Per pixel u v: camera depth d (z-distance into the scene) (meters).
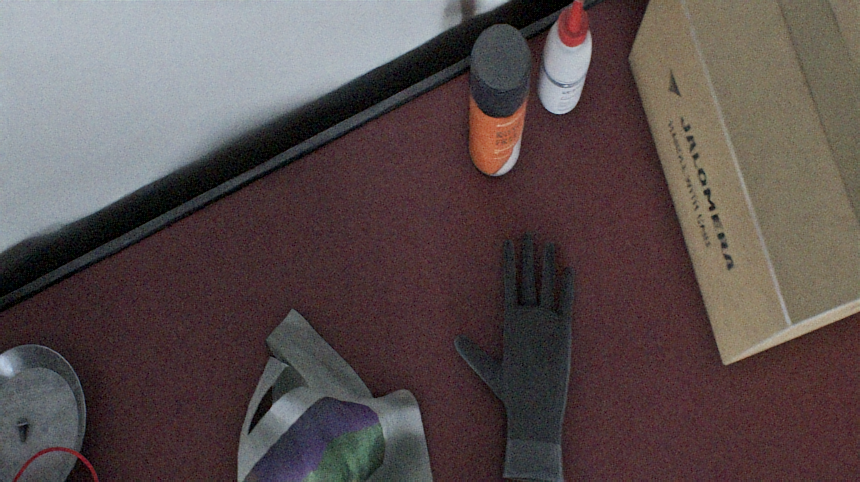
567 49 0.891
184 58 0.832
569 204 0.984
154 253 0.985
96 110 0.835
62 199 0.944
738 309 0.859
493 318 0.959
